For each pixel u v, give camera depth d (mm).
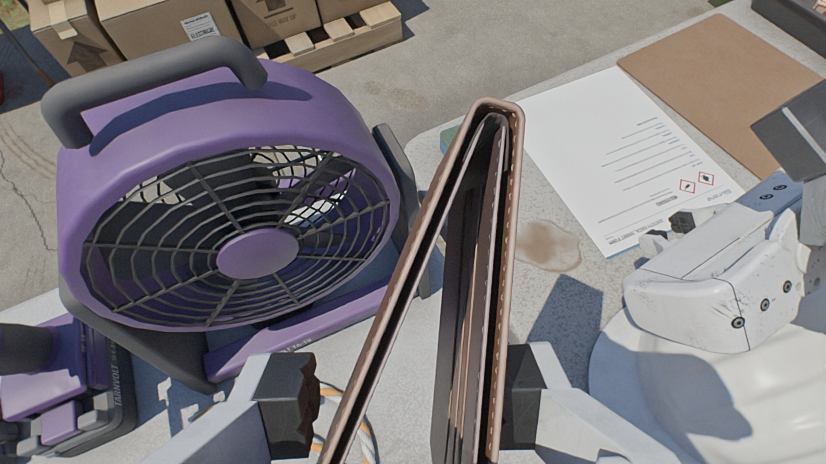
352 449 435
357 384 82
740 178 572
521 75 1752
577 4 1962
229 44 226
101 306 301
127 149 232
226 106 245
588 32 1862
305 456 96
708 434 367
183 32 1501
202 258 369
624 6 1937
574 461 85
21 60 1969
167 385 476
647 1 1947
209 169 282
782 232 272
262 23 1654
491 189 86
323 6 1717
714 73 665
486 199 92
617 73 680
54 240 1472
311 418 99
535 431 94
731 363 343
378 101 1721
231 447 84
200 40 222
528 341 480
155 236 312
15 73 1925
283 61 1703
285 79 280
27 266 1426
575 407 83
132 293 342
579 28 1878
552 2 1979
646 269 311
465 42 1872
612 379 441
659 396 404
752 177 571
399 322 82
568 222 552
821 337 330
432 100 1708
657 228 541
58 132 222
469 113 82
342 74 1811
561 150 610
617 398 432
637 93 656
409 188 356
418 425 443
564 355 470
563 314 493
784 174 343
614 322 477
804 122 234
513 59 1802
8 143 1712
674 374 386
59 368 406
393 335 82
